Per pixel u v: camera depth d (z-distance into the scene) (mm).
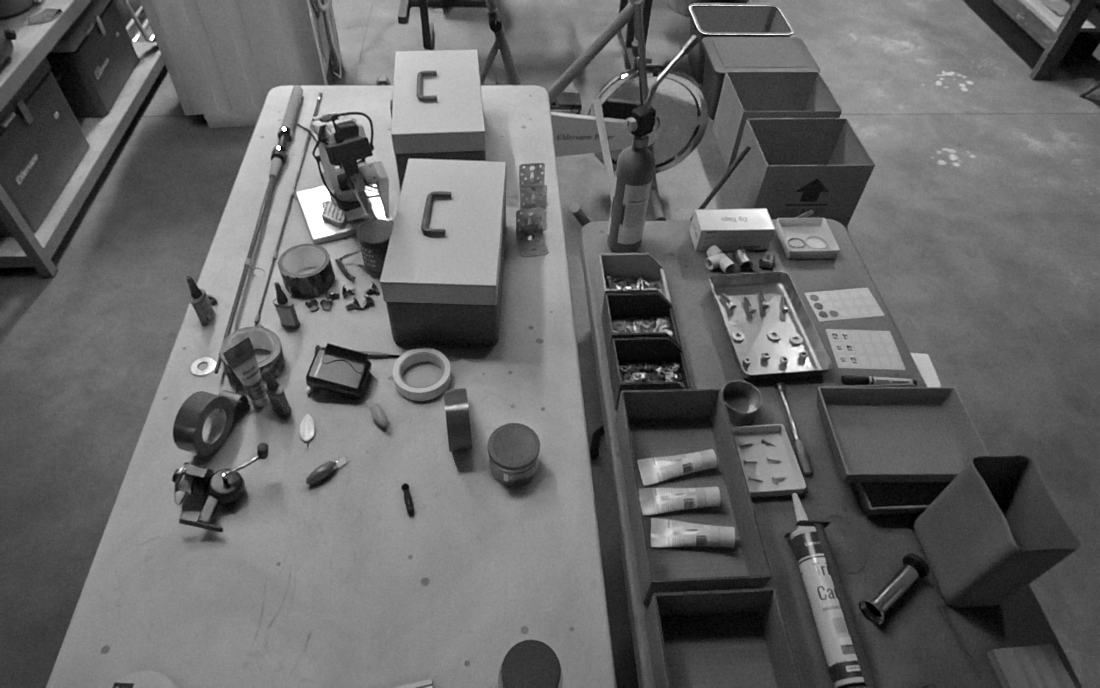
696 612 1010
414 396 1244
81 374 2186
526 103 1908
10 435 2035
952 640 1009
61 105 2608
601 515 1928
